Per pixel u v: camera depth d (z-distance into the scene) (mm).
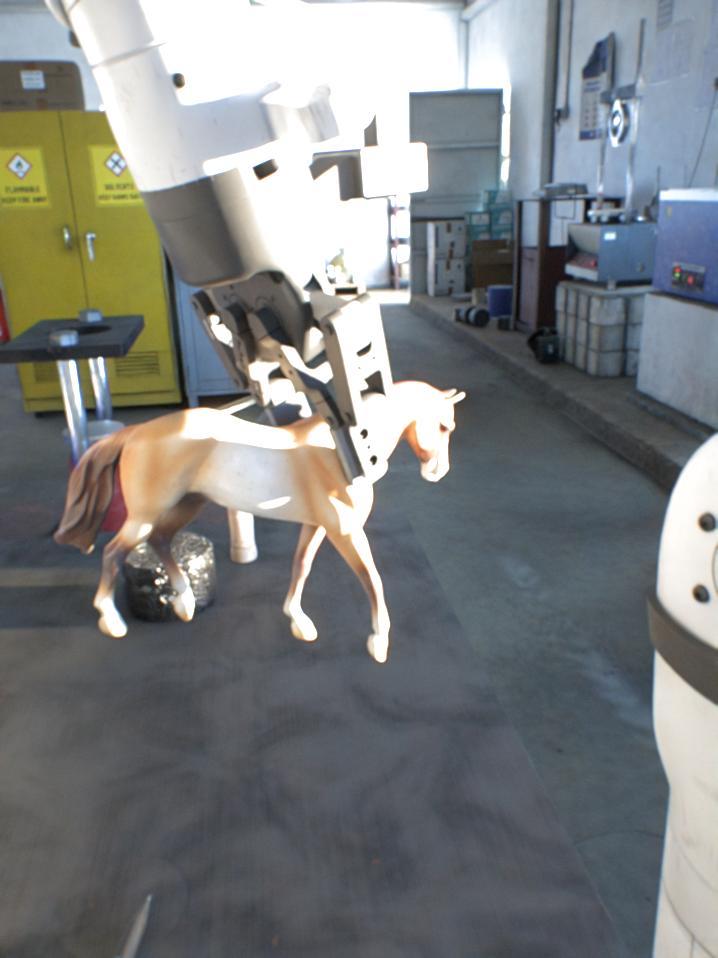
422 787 621
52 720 716
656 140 5368
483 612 2476
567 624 2393
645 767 1812
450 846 565
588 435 4113
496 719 695
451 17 9301
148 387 4769
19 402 5181
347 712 711
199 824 593
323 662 786
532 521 3114
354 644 815
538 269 5776
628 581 2632
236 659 797
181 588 477
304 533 464
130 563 862
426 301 8109
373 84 363
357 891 533
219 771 646
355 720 700
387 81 9426
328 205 399
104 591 451
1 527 1610
